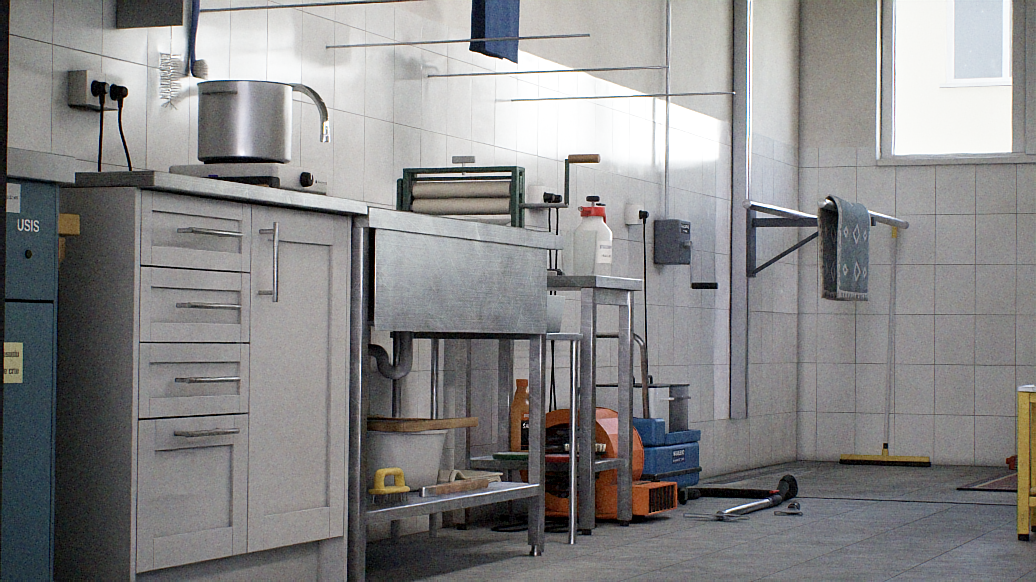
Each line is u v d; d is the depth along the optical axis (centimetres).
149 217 410.1
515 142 740.8
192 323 425.1
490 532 669.4
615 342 838.3
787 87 1082.5
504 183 608.3
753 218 986.7
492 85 721.5
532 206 606.3
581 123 802.3
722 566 574.8
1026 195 1061.2
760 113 1035.1
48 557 382.8
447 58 686.6
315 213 474.2
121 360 405.8
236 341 441.4
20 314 374.9
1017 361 1060.8
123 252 406.2
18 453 374.4
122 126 508.8
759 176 1033.6
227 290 439.2
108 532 405.9
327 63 608.1
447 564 572.6
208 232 422.1
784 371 1077.5
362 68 629.1
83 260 409.5
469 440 680.5
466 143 701.0
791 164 1090.0
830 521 724.2
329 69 609.3
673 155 907.2
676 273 911.2
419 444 560.1
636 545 631.6
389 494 519.1
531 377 598.3
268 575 467.9
